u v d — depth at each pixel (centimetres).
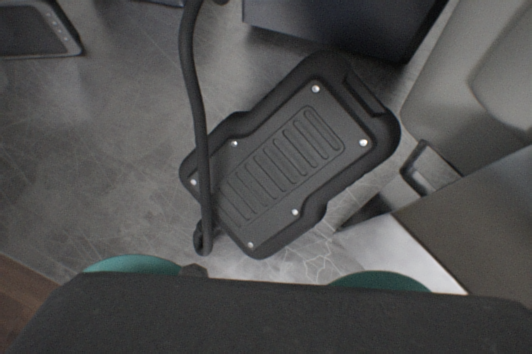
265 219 29.8
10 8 33.3
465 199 18.5
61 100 38.0
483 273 19.4
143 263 10.0
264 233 30.2
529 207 17.0
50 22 34.9
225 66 38.6
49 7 33.3
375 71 38.2
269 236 30.2
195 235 33.9
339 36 36.4
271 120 27.0
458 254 19.8
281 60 38.6
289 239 30.2
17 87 38.4
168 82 38.3
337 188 27.5
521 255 17.9
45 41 37.0
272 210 29.3
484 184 17.7
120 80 38.4
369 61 38.4
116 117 37.5
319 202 28.3
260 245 30.8
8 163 36.6
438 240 20.2
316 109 25.7
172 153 36.6
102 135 37.1
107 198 35.7
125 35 39.5
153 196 35.7
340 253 34.2
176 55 38.9
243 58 38.7
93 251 34.6
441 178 35.6
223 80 38.2
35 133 37.3
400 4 31.4
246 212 30.0
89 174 36.3
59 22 34.9
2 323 116.6
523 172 16.6
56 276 34.2
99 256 34.5
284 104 26.3
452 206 19.0
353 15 33.6
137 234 34.9
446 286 21.8
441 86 20.9
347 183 27.2
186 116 37.4
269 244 30.8
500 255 18.5
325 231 34.7
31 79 38.6
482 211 18.3
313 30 36.5
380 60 38.4
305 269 34.0
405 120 26.0
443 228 19.7
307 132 26.4
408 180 30.4
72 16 40.2
